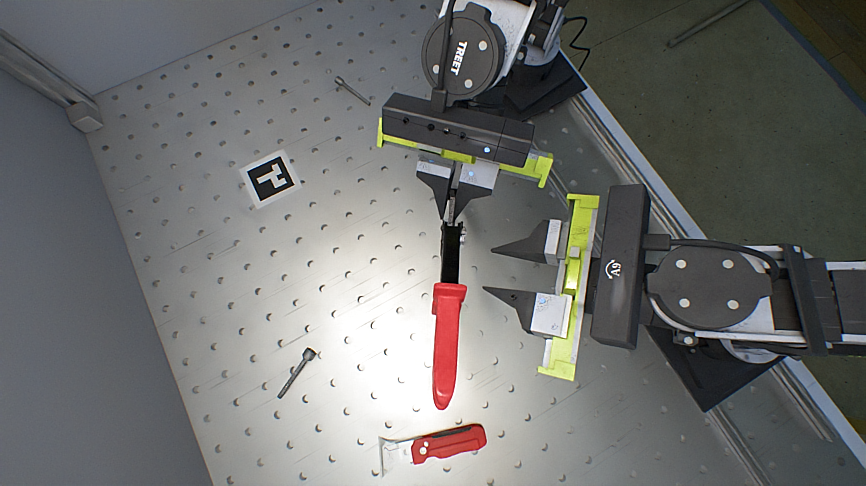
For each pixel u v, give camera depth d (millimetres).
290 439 616
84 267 574
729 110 1593
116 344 557
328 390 636
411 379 641
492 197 740
